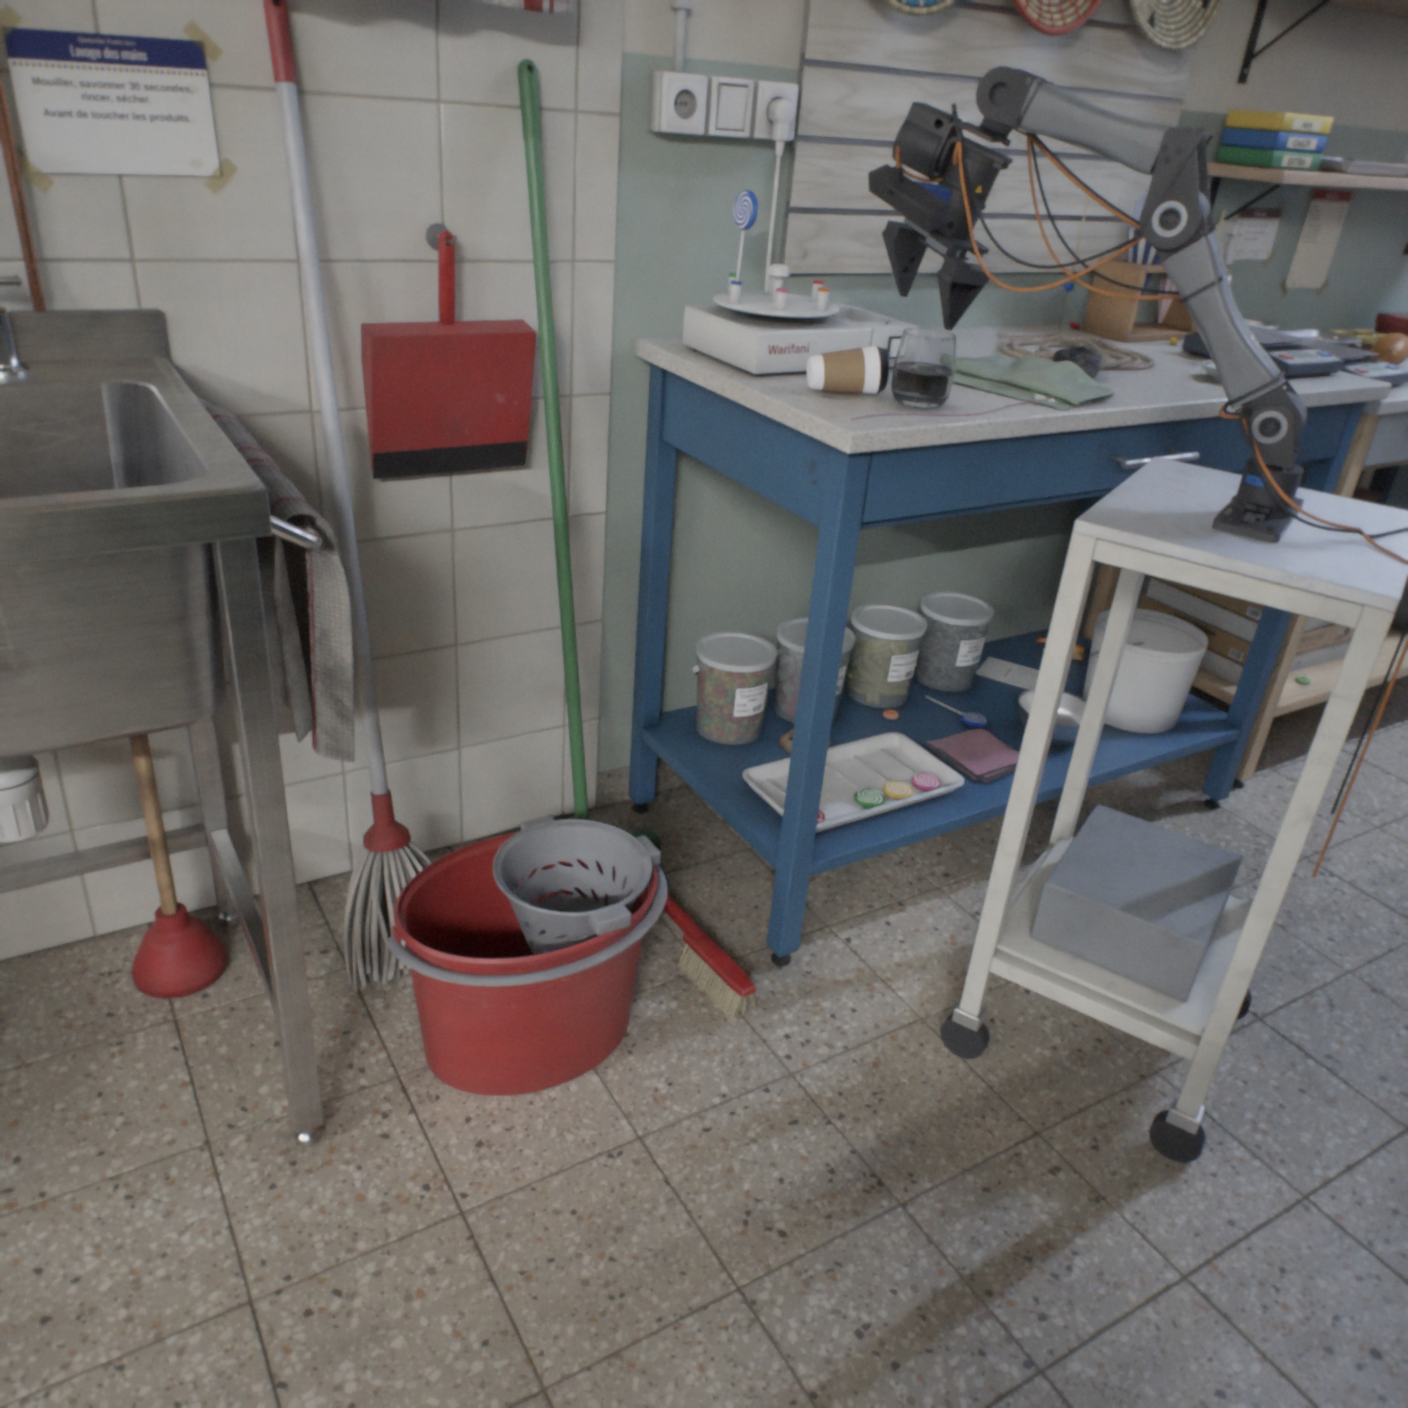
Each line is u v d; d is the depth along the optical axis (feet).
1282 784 8.381
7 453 4.449
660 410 6.137
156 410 4.477
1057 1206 4.974
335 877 6.582
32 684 3.585
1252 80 7.588
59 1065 5.233
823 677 5.355
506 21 5.074
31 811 4.434
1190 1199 5.062
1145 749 7.311
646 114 5.596
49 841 5.639
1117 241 7.512
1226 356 4.378
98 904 5.918
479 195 5.341
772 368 5.467
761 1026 5.794
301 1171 4.835
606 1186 4.885
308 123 4.853
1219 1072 5.763
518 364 5.585
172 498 3.419
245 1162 4.852
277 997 4.514
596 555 6.551
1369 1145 5.415
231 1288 4.357
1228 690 8.184
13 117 4.338
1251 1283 4.717
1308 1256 4.852
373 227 5.165
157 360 4.843
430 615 6.172
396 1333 4.251
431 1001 5.029
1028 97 4.378
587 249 5.727
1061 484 5.623
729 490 6.856
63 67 4.335
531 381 5.676
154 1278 4.368
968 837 7.450
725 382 5.411
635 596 6.843
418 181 5.178
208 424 4.078
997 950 5.429
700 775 6.618
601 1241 4.653
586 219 5.656
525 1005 4.981
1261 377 4.346
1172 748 7.351
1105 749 7.270
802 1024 5.829
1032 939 5.432
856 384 5.218
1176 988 5.112
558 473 5.709
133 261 4.749
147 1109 5.055
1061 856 6.063
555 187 5.508
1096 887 5.276
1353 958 6.654
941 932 6.568
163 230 4.750
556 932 5.111
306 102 4.815
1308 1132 5.458
